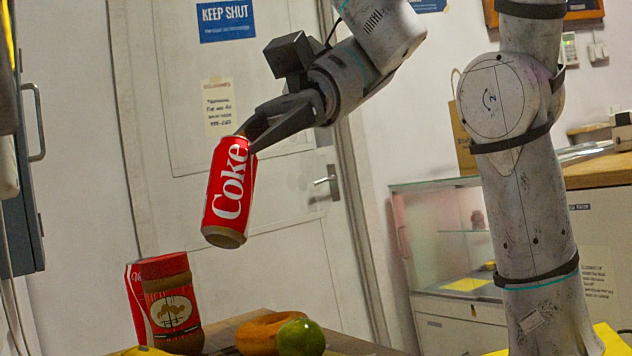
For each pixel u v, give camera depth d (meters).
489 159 0.972
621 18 4.288
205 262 2.416
